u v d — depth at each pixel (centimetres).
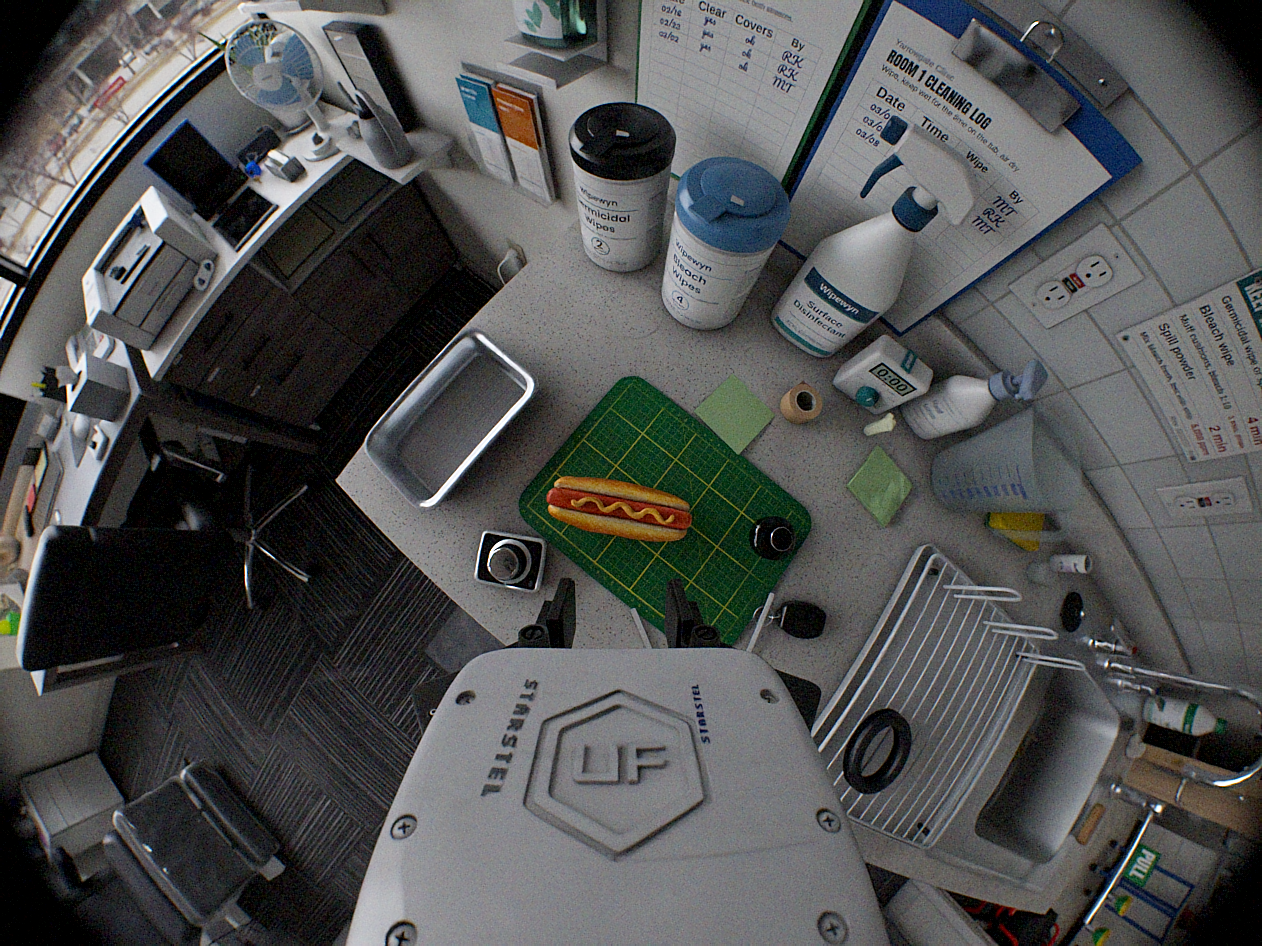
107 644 40.5
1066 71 10.7
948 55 14.8
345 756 104.1
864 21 17.2
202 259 57.7
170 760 88.2
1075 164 14.2
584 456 39.7
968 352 35.4
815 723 35.8
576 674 9.0
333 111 72.1
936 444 43.5
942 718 34.2
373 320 117.6
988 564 41.2
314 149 64.5
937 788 32.6
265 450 122.3
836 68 20.9
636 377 41.6
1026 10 9.1
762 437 41.8
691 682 8.9
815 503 40.9
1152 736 51.8
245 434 88.8
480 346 39.8
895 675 37.5
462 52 40.6
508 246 99.5
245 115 59.9
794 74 23.4
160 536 52.1
